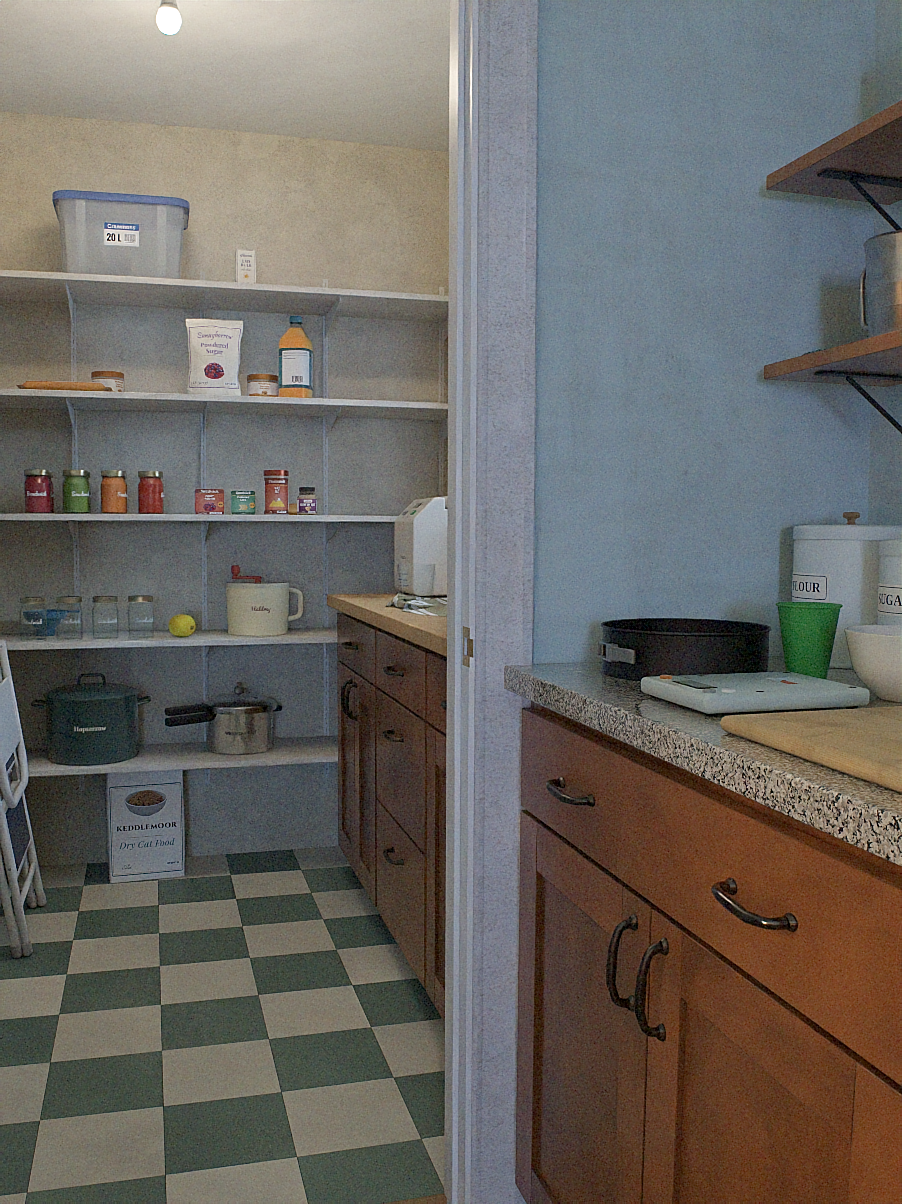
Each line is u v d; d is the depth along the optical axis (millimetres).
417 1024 2349
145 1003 2438
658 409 1603
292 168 3488
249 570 3548
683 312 1603
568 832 1358
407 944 2427
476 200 1503
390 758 2570
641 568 1614
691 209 1594
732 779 937
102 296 3231
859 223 1676
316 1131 1915
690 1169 1064
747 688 1166
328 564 3618
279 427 3540
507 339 1516
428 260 3635
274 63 2920
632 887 1176
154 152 3366
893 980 752
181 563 3486
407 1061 2180
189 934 2868
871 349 1356
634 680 1395
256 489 3534
